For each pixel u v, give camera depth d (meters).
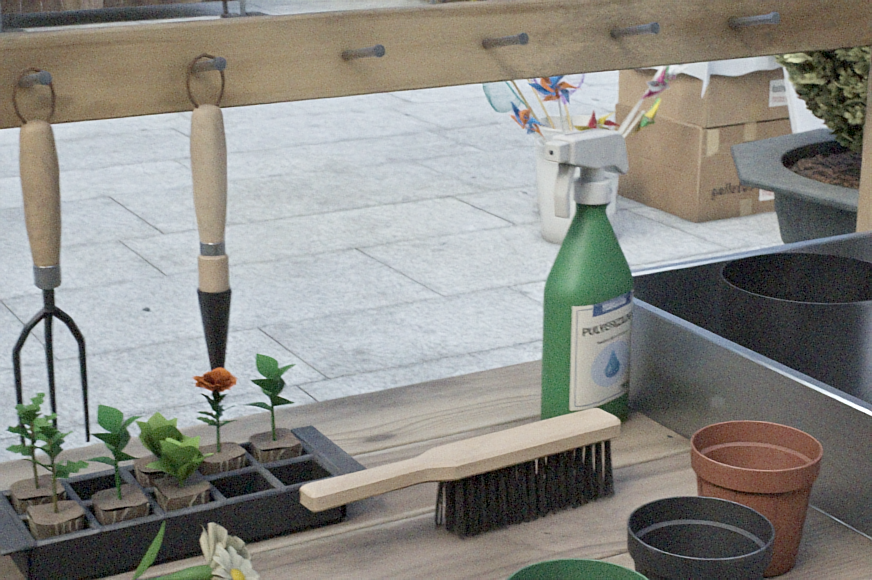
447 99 7.675
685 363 1.416
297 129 6.993
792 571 1.189
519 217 5.564
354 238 5.304
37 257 1.228
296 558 1.207
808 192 3.988
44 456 1.390
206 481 1.221
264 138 6.813
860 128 4.112
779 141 4.555
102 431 3.710
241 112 7.361
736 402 1.360
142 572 1.082
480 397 1.526
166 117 7.245
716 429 1.222
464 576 1.180
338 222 5.499
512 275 4.901
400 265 5.002
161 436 1.247
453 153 6.545
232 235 5.337
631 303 1.436
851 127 4.114
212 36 1.289
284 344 4.291
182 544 1.200
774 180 4.102
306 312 4.554
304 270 4.950
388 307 4.598
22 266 4.987
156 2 10.184
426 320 4.486
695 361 1.403
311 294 4.716
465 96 7.750
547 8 1.434
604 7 1.463
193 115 1.267
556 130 5.400
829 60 4.009
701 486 1.180
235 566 0.989
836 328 1.412
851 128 4.109
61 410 3.837
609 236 1.401
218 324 1.314
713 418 1.392
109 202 5.761
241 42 1.302
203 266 1.300
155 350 4.246
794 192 4.016
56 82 1.238
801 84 4.104
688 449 1.408
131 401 3.893
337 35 1.342
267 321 4.477
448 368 4.117
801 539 1.240
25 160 1.205
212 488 1.232
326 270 4.951
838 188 4.021
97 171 6.223
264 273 4.919
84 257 5.083
